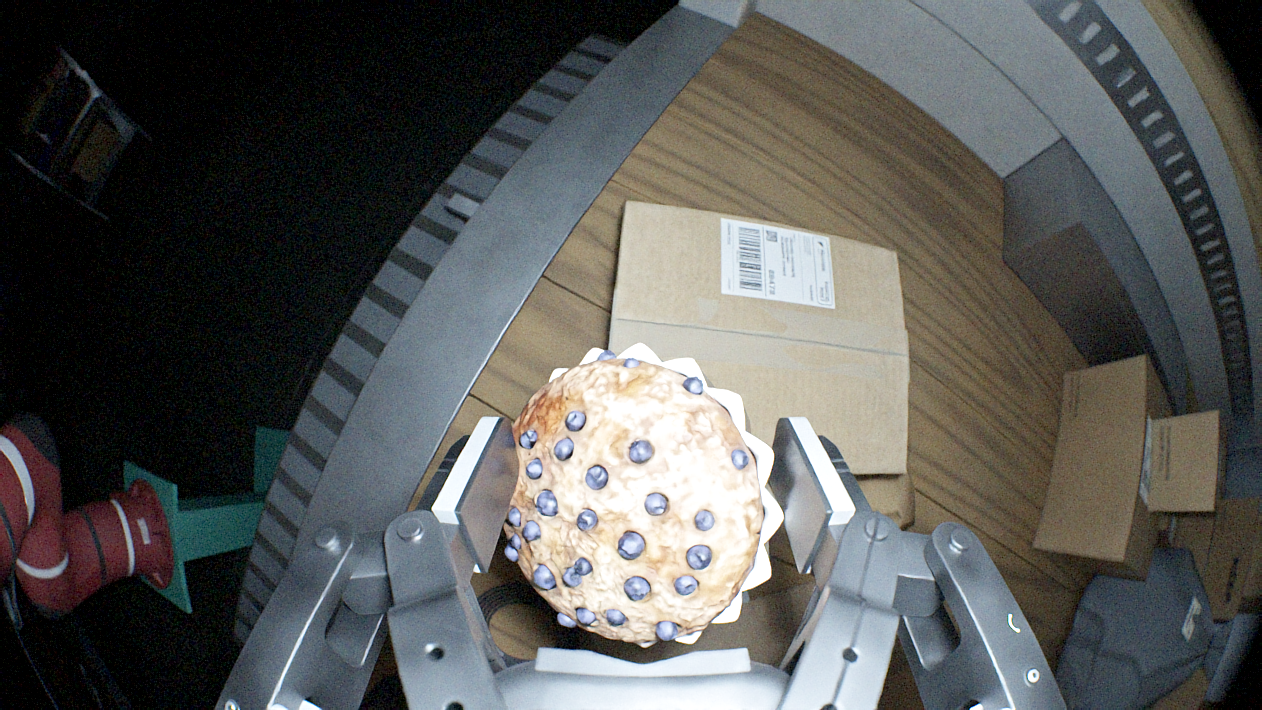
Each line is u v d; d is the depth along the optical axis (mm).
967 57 426
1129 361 367
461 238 471
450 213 679
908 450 480
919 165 563
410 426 433
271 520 561
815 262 321
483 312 460
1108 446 380
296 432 594
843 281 322
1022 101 416
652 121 521
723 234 317
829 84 573
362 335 636
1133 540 273
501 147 708
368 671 59
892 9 438
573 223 485
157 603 705
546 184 491
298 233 999
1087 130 341
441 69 1131
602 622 103
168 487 367
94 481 710
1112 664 264
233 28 1154
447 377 445
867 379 310
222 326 929
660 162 510
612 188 497
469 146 1085
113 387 810
